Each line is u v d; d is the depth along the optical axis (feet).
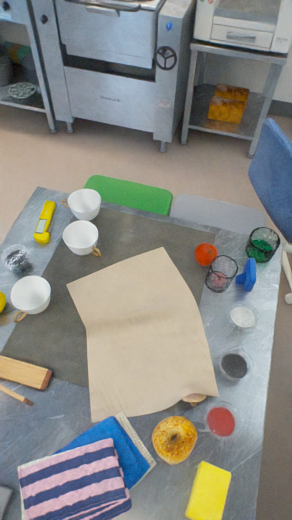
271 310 3.167
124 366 2.852
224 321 3.099
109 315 3.087
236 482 2.455
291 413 5.546
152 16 6.285
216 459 2.528
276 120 9.519
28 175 8.205
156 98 7.530
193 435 2.517
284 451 5.259
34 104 8.641
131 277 3.298
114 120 8.269
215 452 2.551
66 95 8.067
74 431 2.604
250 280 3.098
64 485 2.265
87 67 8.672
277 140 4.423
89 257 3.412
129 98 7.718
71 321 3.054
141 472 2.418
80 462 2.334
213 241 3.548
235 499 2.402
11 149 8.668
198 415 2.682
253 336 3.031
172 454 2.439
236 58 8.802
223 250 3.506
